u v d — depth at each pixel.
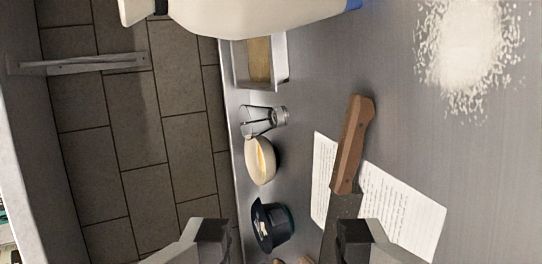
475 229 0.282
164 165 0.686
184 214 0.724
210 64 0.696
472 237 0.286
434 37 0.288
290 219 0.629
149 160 0.671
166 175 0.692
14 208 0.346
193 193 0.726
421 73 0.309
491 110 0.252
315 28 0.456
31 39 0.484
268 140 0.629
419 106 0.319
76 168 0.608
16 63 0.378
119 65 0.609
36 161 0.415
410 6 0.305
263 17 0.289
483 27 0.244
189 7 0.265
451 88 0.283
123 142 0.642
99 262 0.654
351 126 0.366
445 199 0.308
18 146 0.352
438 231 0.321
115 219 0.657
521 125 0.231
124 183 0.655
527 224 0.237
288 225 0.619
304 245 0.610
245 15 0.278
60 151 0.582
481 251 0.278
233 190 0.769
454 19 0.266
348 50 0.401
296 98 0.540
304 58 0.496
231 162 0.747
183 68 0.672
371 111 0.370
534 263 0.234
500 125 0.247
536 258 0.232
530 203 0.233
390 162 0.369
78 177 0.613
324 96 0.465
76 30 0.571
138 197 0.672
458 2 0.259
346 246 0.100
